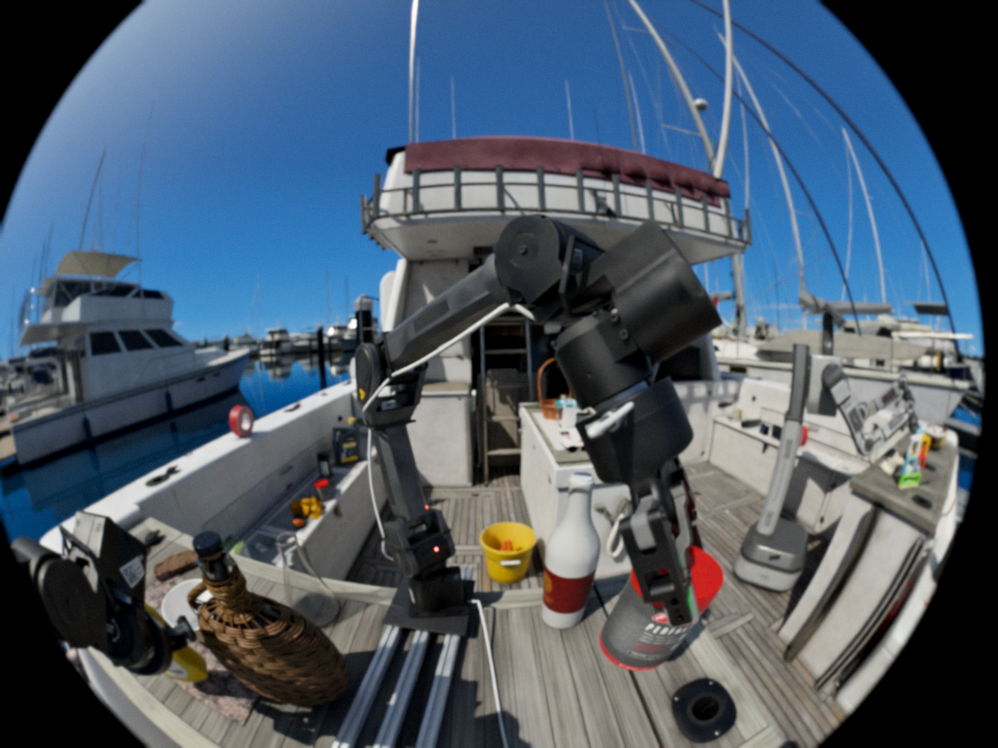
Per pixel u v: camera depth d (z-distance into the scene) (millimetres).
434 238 2198
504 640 383
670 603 135
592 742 170
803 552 794
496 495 2483
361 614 424
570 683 281
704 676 217
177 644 124
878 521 300
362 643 357
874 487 387
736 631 748
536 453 1883
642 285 163
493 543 1625
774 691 319
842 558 434
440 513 450
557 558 385
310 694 193
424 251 2556
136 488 557
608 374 186
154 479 651
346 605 441
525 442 2373
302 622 232
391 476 422
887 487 337
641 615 160
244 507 1068
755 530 1103
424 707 248
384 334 382
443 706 248
